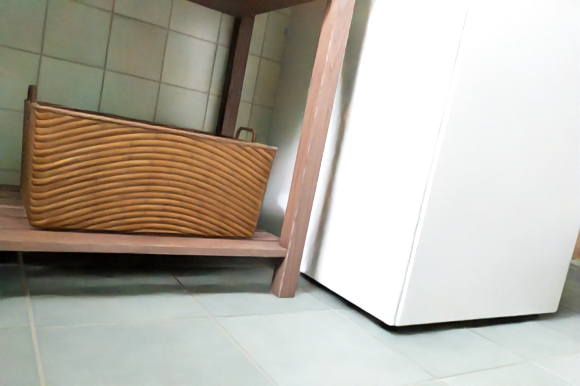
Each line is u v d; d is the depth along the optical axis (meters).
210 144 0.998
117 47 1.275
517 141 1.073
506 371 0.928
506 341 1.101
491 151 1.029
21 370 0.623
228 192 1.051
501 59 0.981
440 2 0.947
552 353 1.080
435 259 1.005
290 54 1.402
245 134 1.537
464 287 1.083
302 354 0.829
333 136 1.194
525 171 1.116
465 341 1.048
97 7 1.231
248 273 1.237
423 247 0.975
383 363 0.856
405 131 0.993
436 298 1.036
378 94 1.071
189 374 0.693
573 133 1.194
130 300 0.917
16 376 0.608
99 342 0.735
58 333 0.738
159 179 0.960
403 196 0.981
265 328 0.909
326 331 0.952
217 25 1.410
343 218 1.133
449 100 0.926
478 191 1.035
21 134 1.199
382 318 0.998
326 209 1.190
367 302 1.039
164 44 1.340
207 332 0.843
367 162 1.081
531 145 1.106
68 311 0.819
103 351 0.710
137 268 1.109
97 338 0.746
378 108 1.067
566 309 1.511
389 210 1.010
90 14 1.224
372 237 1.045
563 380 0.938
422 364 0.884
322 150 1.066
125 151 0.910
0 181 1.196
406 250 0.961
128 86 1.312
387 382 0.787
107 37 1.257
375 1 1.109
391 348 0.933
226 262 1.299
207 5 1.324
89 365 0.666
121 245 0.872
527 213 1.159
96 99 1.275
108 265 1.092
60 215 0.879
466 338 1.069
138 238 0.931
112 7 1.250
